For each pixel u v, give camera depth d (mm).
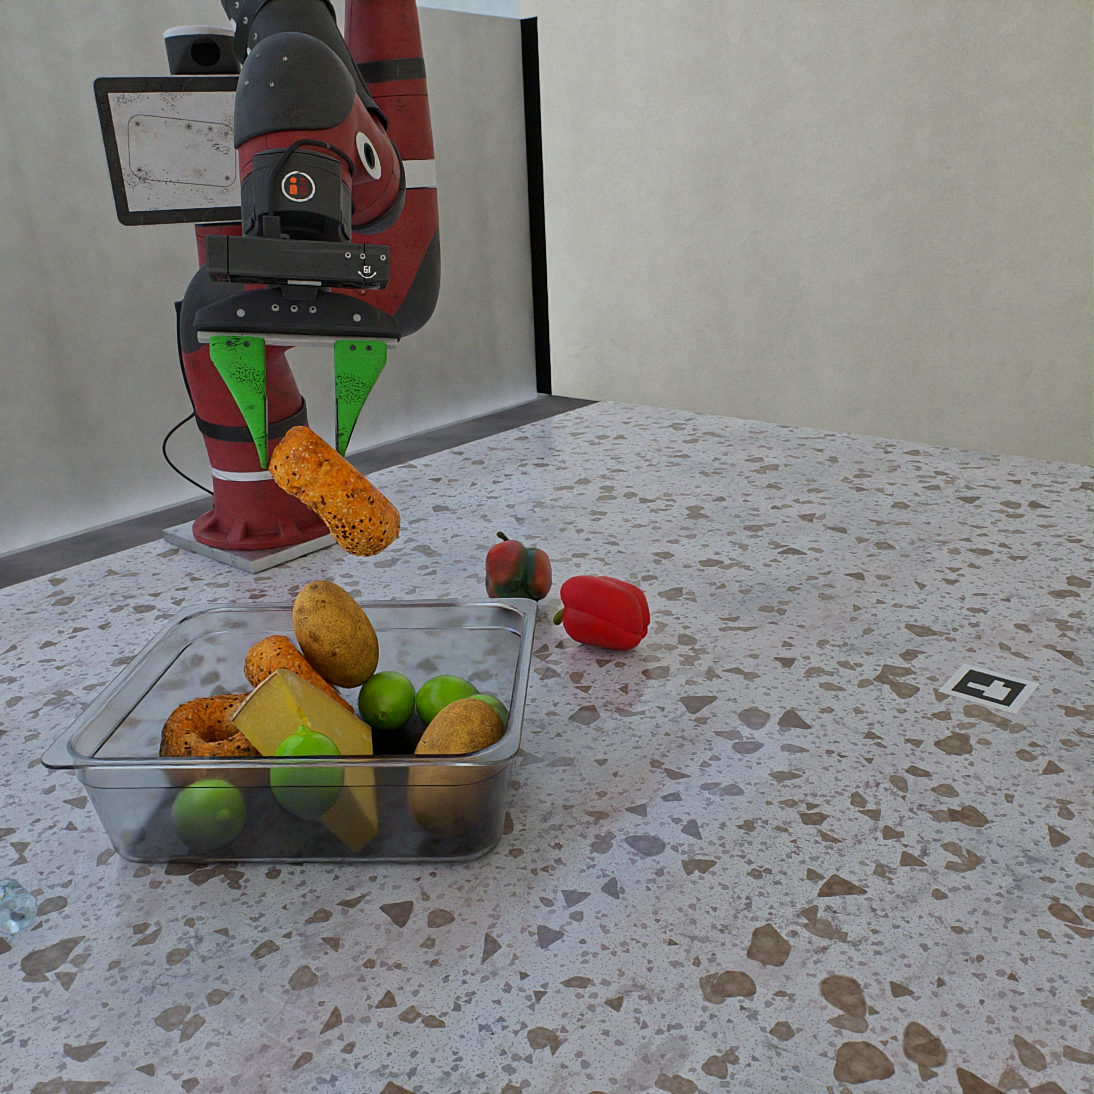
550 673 956
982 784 759
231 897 673
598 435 1811
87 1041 564
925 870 670
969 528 1280
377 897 667
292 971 608
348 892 673
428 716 829
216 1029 568
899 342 4451
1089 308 3925
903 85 4121
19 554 3646
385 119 924
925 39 4016
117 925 652
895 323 4437
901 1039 542
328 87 742
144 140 1139
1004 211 4018
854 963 595
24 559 3594
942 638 991
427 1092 523
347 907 659
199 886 685
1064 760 784
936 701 877
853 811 734
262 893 676
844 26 4201
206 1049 555
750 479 1519
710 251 4921
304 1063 544
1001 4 3810
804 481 1498
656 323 5250
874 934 617
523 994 583
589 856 698
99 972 613
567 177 5338
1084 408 4044
